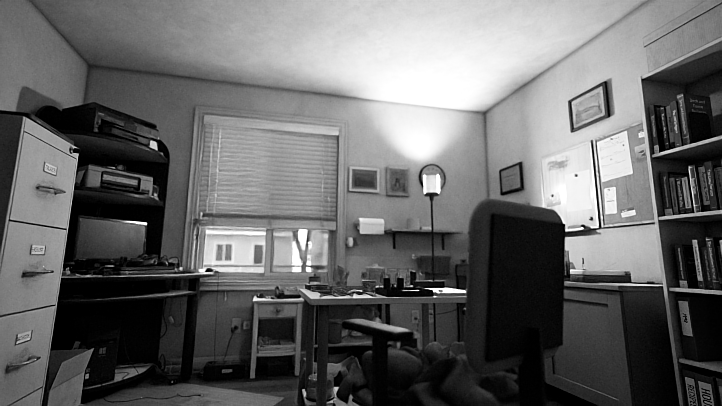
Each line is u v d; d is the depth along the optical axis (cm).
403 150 363.6
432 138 373.3
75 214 281.5
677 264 177.3
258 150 331.3
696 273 175.1
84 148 265.5
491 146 377.8
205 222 308.8
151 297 218.8
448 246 358.9
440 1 227.9
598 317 198.0
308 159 341.2
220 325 300.3
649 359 184.2
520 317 90.9
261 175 329.1
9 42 217.8
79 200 272.1
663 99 197.0
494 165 371.1
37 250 136.8
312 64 301.0
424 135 371.7
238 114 329.5
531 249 94.5
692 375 167.5
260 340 289.2
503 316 86.8
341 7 233.9
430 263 343.0
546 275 98.4
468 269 85.4
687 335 172.1
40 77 246.7
